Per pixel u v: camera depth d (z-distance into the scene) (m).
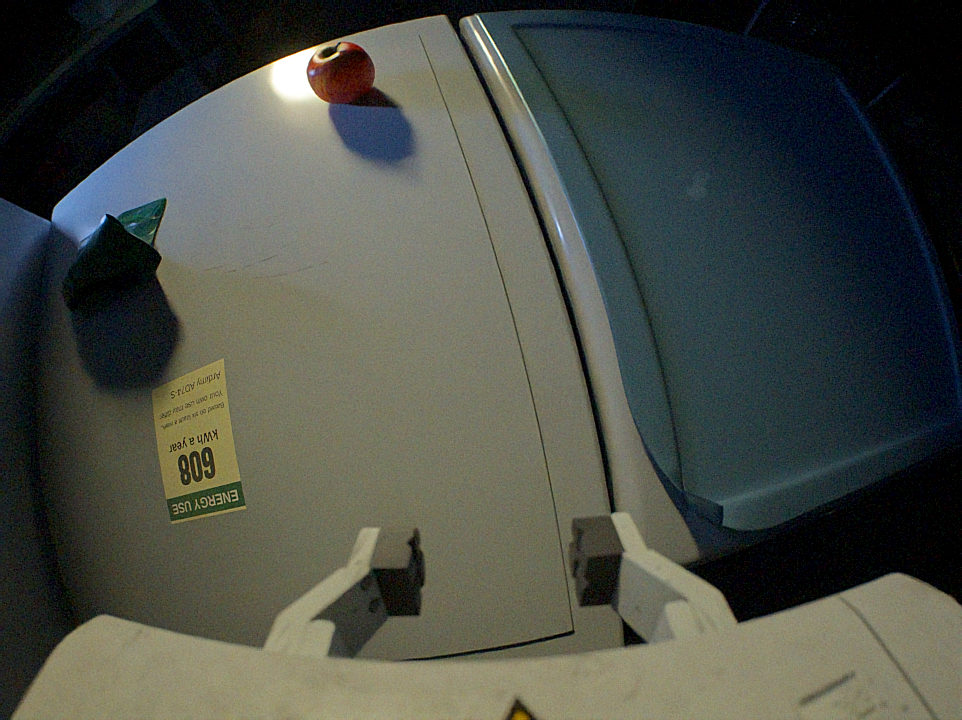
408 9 1.155
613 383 0.281
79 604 0.336
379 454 0.294
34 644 0.273
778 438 0.273
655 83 0.255
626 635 0.382
